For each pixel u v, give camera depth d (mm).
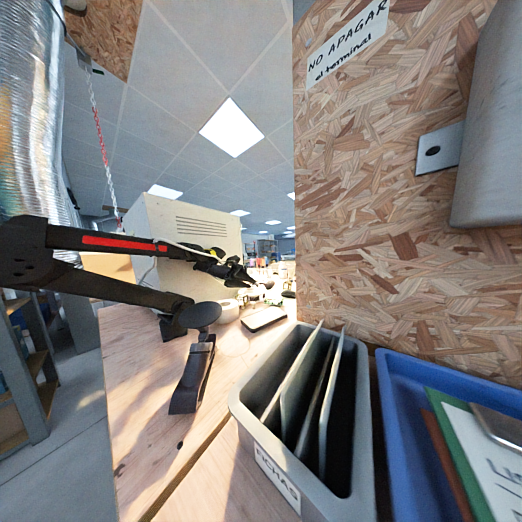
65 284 199
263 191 3219
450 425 88
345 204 186
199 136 1636
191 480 83
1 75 577
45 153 672
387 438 80
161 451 146
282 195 3488
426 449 91
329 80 176
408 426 103
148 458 141
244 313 464
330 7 164
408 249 155
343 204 187
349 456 88
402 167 149
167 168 2230
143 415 179
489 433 80
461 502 70
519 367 124
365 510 53
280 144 1802
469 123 112
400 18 134
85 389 816
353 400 120
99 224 4815
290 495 70
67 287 200
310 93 191
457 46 118
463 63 118
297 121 207
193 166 2201
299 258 239
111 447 151
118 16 791
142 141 1681
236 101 1266
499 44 90
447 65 123
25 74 609
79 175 2337
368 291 185
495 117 92
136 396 204
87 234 215
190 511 73
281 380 142
